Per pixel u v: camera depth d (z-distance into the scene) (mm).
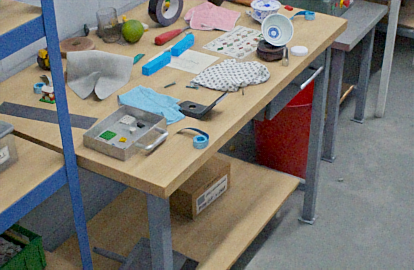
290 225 2674
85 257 1712
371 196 2822
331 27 2174
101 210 2461
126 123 1674
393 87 3631
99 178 2469
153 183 1472
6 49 1268
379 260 2491
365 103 3486
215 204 2483
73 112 1735
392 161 3037
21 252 1661
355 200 2802
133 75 1905
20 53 1925
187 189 2367
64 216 2346
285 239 2604
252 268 2471
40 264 1749
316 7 2756
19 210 1438
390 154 3085
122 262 2170
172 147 1590
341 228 2652
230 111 1727
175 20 2216
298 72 1964
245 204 2480
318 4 2744
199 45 2067
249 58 1986
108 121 1656
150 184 1479
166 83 1861
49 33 1355
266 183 2587
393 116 3372
